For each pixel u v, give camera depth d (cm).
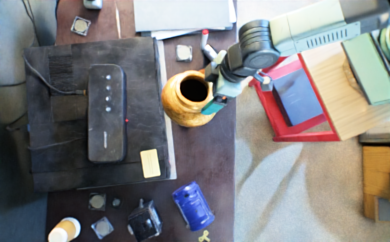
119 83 91.3
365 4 52.4
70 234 94.4
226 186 103.9
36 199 135.6
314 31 55.3
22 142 122.5
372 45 98.4
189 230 102.6
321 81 119.3
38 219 138.0
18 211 120.8
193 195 95.4
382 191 186.6
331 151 207.9
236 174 205.1
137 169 95.8
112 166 95.7
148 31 105.3
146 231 89.0
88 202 102.4
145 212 89.3
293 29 56.8
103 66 91.6
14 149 116.8
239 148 206.4
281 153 206.9
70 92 93.5
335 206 205.4
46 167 95.2
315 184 206.0
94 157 89.6
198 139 104.8
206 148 104.6
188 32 107.0
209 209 98.6
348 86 119.5
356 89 119.5
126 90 96.0
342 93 119.2
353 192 206.3
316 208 205.0
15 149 117.5
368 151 201.7
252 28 60.2
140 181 95.7
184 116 79.3
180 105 79.4
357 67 109.7
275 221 203.7
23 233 125.1
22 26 120.2
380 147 189.6
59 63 97.6
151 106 97.3
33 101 96.5
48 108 96.4
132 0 107.5
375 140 190.5
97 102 90.8
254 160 206.1
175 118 80.0
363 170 206.7
